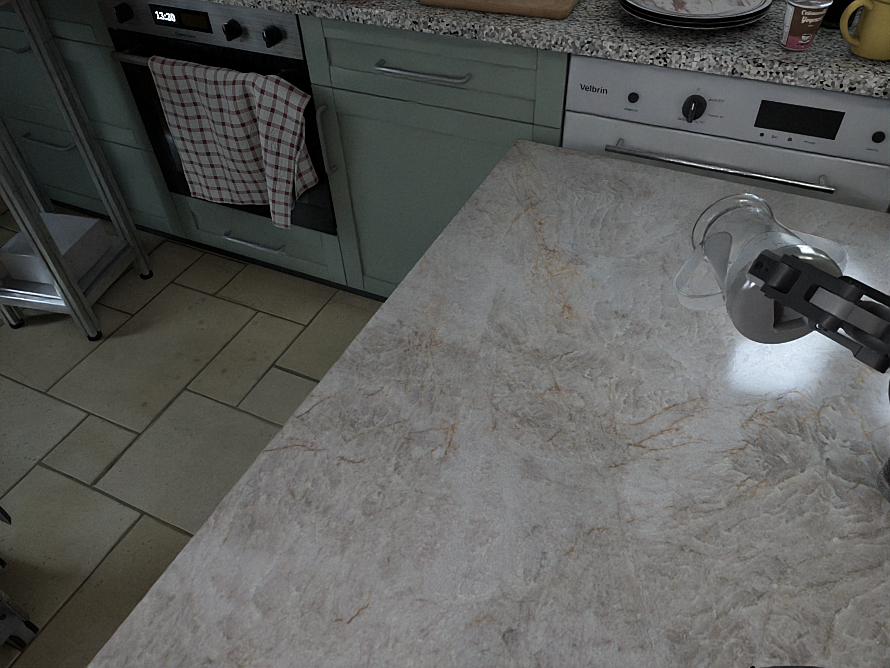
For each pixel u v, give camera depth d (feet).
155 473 5.412
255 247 6.478
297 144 5.228
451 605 2.149
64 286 6.024
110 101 6.231
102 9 5.469
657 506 2.372
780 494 2.387
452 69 4.502
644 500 2.391
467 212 3.701
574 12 4.206
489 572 2.222
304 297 6.882
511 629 2.088
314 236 6.197
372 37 4.580
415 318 3.109
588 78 4.118
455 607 2.144
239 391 6.003
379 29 4.517
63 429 5.771
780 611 2.096
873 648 2.008
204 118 5.522
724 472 2.460
